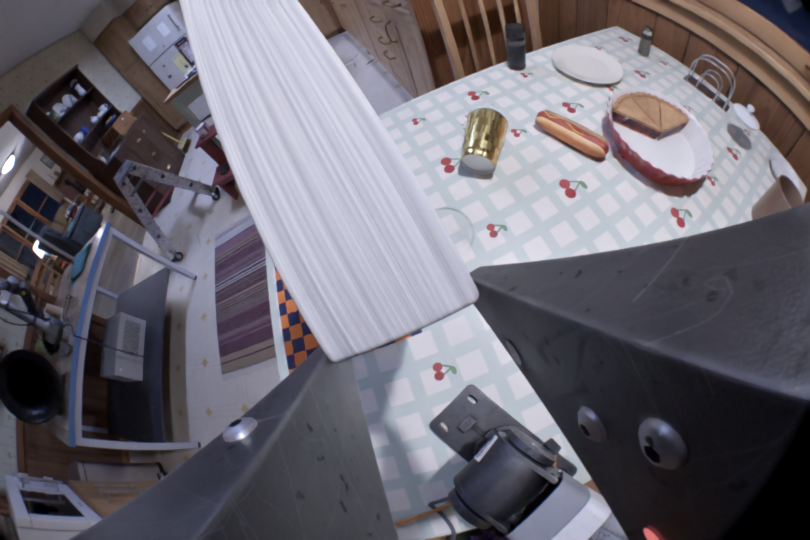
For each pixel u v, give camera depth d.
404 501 0.204
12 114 0.942
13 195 2.734
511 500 0.097
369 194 0.053
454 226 0.394
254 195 0.059
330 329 0.055
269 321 1.270
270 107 0.058
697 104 0.278
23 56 0.942
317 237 0.055
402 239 0.051
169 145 2.763
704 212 0.210
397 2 0.944
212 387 1.158
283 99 0.057
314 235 0.055
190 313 1.516
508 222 0.363
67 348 0.663
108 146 2.137
